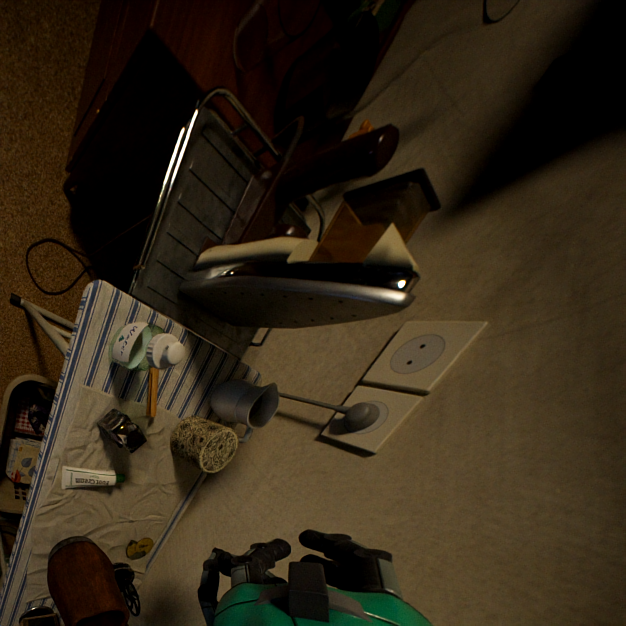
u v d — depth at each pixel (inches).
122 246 39.26
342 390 18.15
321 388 19.24
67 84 29.97
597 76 11.57
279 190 12.06
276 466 21.32
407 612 4.80
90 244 37.99
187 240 13.68
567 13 12.38
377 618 4.73
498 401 12.78
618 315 10.62
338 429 17.64
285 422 21.12
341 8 16.57
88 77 24.65
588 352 11.05
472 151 14.39
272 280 10.40
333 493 17.92
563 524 11.08
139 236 39.26
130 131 21.55
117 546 23.86
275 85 17.59
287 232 11.27
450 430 13.94
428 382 14.43
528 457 11.94
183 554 28.61
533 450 11.86
